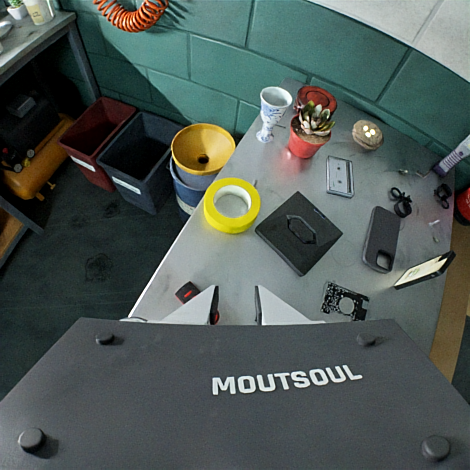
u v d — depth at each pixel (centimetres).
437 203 67.5
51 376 6.5
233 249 58.3
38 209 149.5
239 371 7.1
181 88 107.9
